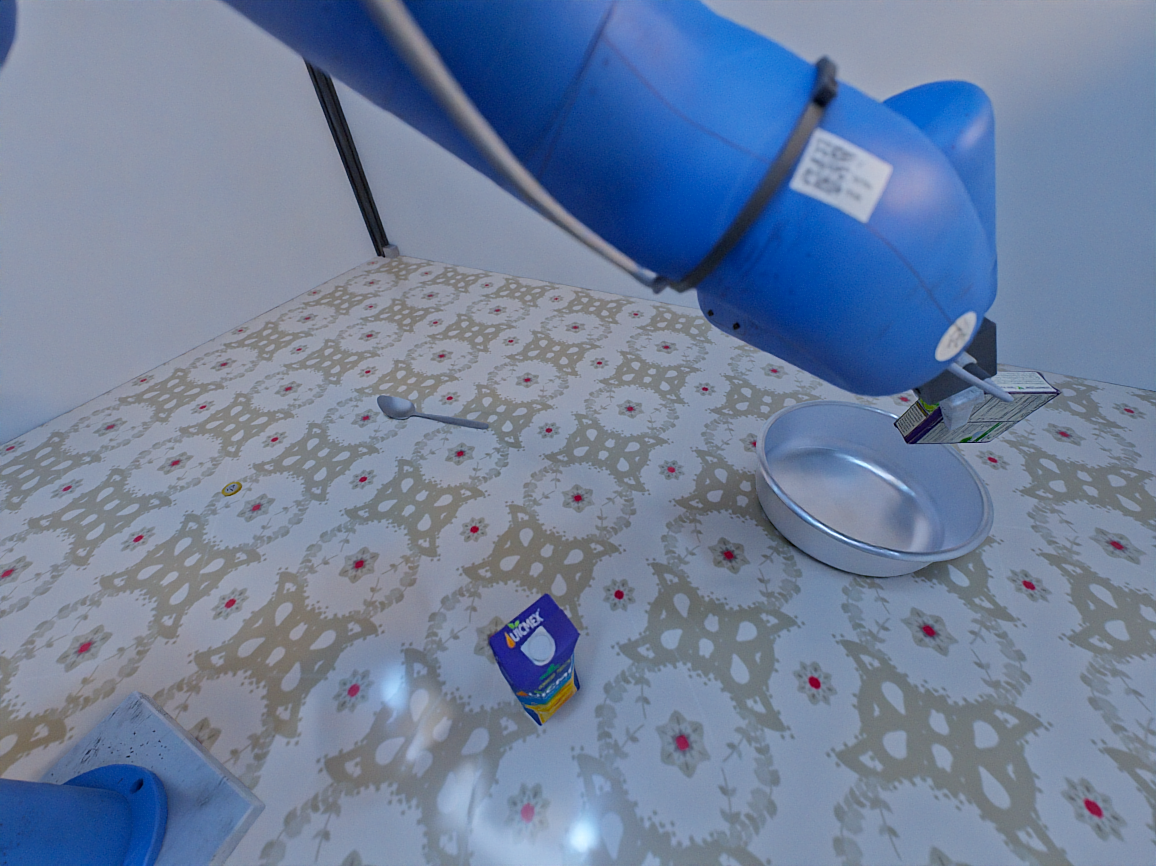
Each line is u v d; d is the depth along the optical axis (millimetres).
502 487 532
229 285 838
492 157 92
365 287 984
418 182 944
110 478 574
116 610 436
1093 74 458
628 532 477
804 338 153
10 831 230
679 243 143
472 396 669
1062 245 554
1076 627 385
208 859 286
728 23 131
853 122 124
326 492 539
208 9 699
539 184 142
